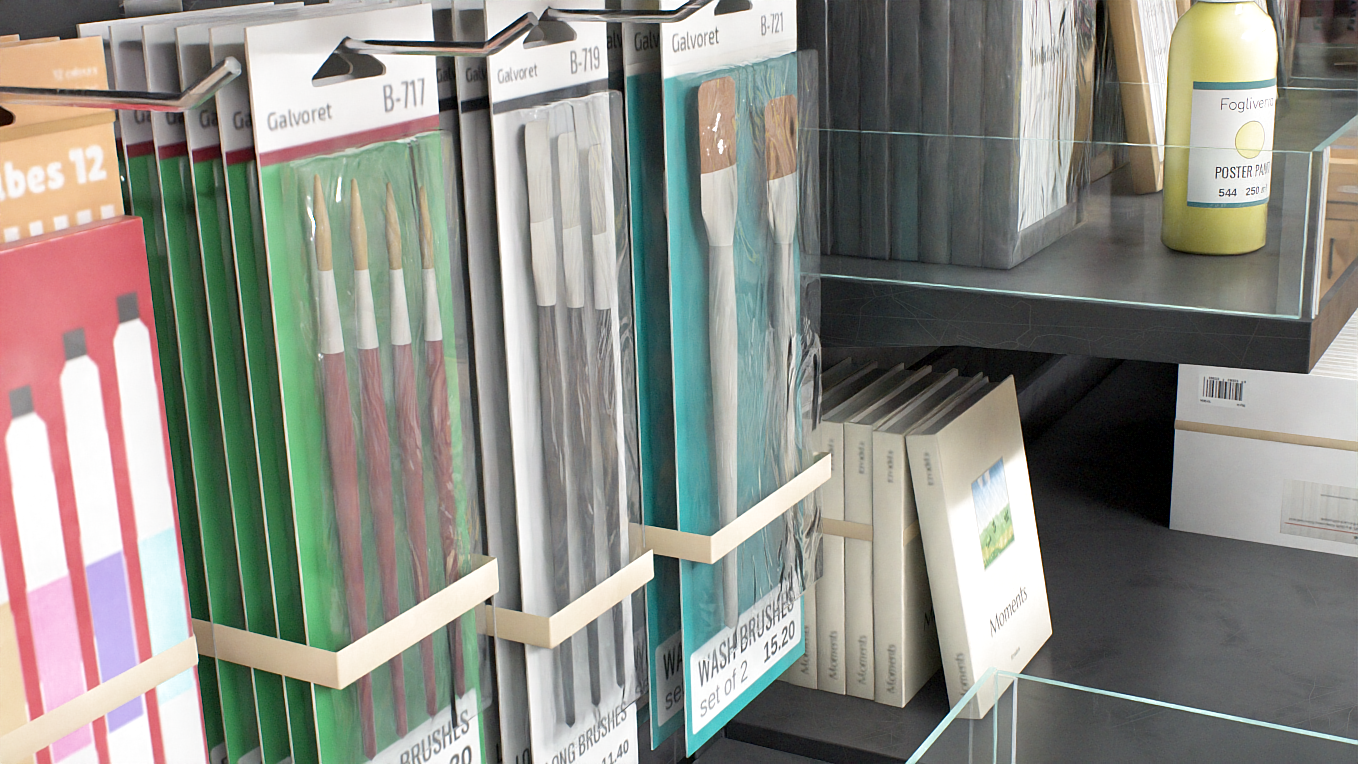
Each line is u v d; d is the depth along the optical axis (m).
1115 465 1.366
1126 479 1.335
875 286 0.863
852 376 1.046
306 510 0.534
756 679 0.826
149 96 0.404
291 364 0.520
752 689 0.823
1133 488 1.315
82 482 0.481
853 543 0.973
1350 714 0.960
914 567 0.977
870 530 0.964
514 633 0.652
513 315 0.619
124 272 0.485
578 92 0.639
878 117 0.890
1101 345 0.814
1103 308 0.808
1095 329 0.813
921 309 0.854
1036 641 1.042
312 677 0.545
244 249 0.516
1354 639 1.051
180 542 0.516
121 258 0.484
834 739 0.953
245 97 0.509
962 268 0.887
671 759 0.942
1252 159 0.879
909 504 0.958
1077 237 0.950
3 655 0.463
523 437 0.634
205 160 0.517
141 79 0.526
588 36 0.641
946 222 0.887
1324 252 0.896
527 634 0.649
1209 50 0.866
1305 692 0.987
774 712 0.985
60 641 0.480
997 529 0.999
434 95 0.565
